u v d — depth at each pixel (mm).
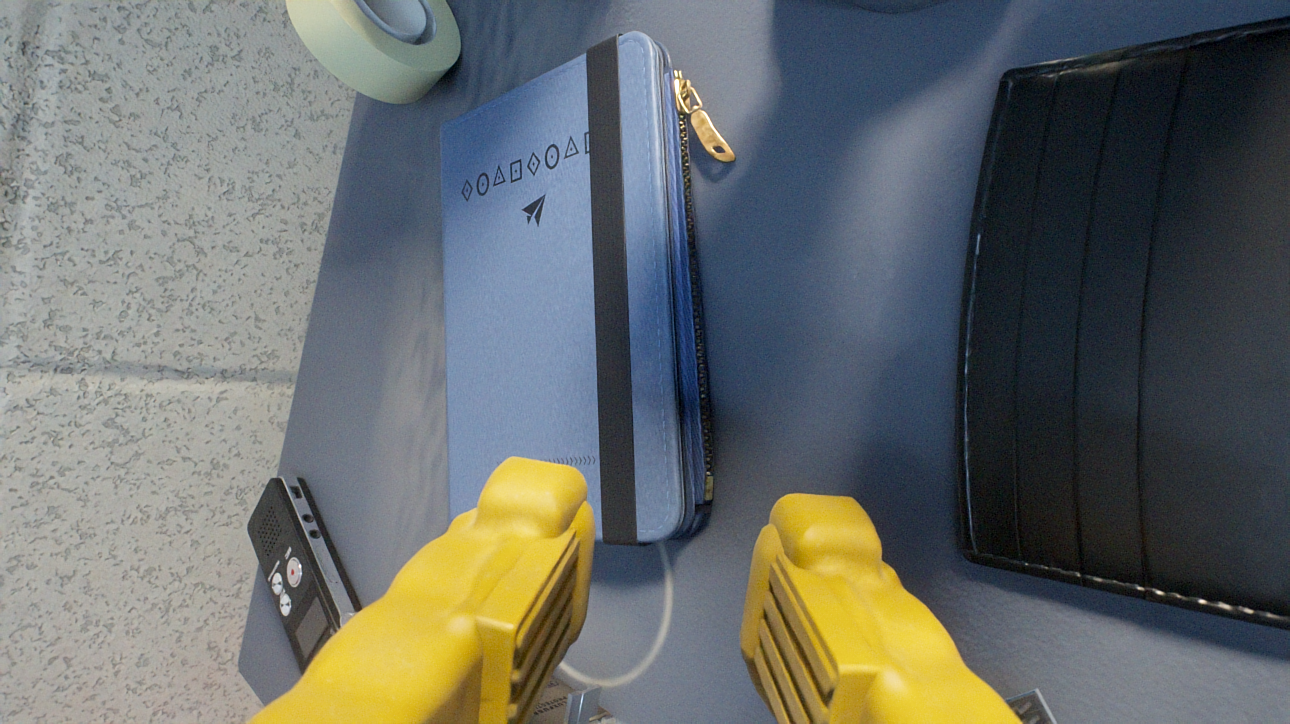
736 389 202
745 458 199
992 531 157
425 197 298
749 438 199
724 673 199
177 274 341
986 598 160
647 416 208
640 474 208
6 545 325
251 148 347
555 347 231
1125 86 145
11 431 315
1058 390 150
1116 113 146
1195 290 136
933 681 98
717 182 210
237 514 392
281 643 350
